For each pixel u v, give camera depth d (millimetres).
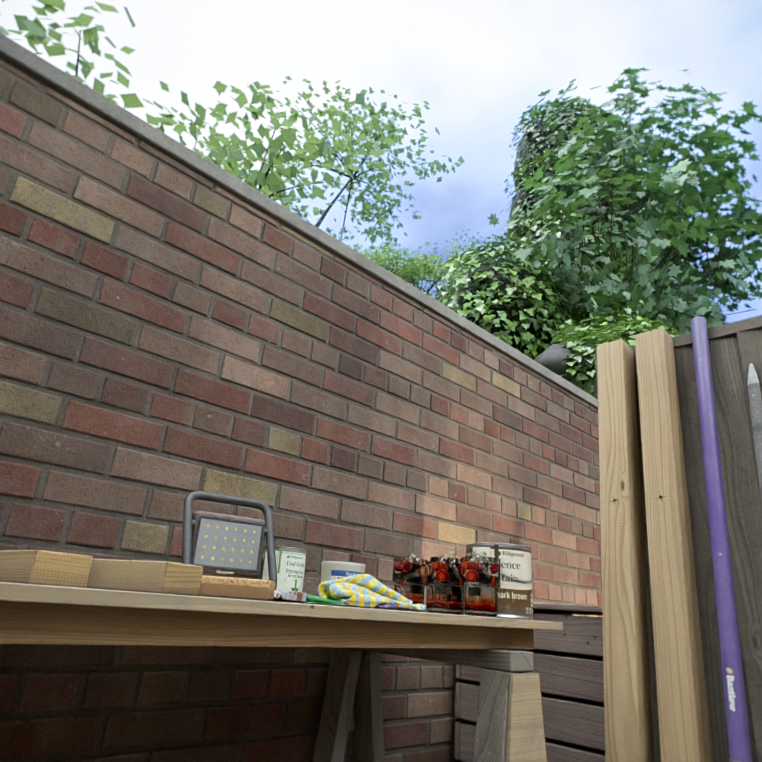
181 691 1276
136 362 1364
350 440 1798
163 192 1513
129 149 1472
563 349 3675
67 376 1248
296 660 1497
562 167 5516
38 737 1078
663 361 1520
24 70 1328
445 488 2076
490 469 2303
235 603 783
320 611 878
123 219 1418
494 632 1262
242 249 1657
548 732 1603
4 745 1040
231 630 835
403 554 1855
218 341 1537
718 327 1529
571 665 1613
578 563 2639
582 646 1608
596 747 1506
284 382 1663
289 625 904
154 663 1249
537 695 1217
